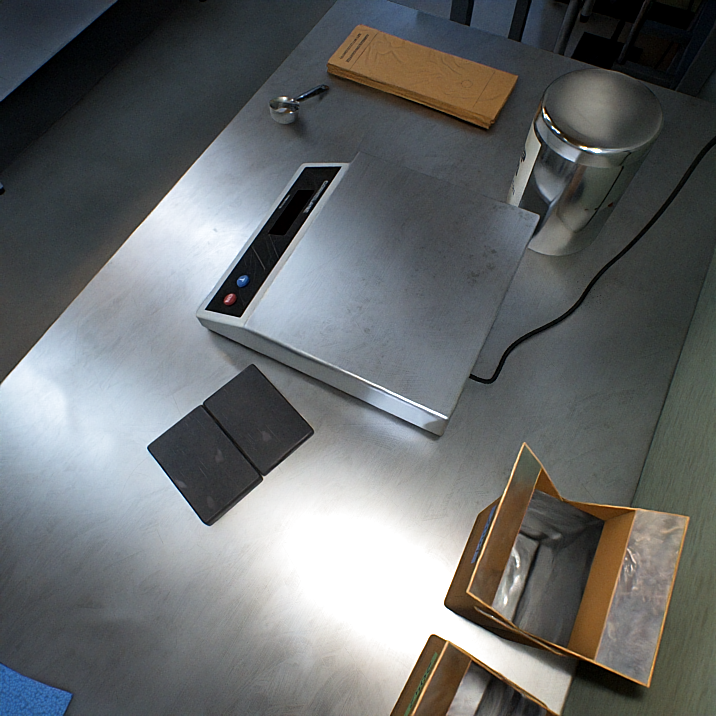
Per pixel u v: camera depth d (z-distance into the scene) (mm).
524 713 364
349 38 826
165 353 624
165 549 532
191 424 569
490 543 305
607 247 672
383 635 495
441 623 498
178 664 489
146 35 2266
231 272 620
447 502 545
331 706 473
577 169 541
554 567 445
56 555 532
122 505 551
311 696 476
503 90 770
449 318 538
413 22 866
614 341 617
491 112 752
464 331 531
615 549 337
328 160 744
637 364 604
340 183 616
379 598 509
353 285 557
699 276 651
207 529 539
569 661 483
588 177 545
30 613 510
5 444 582
